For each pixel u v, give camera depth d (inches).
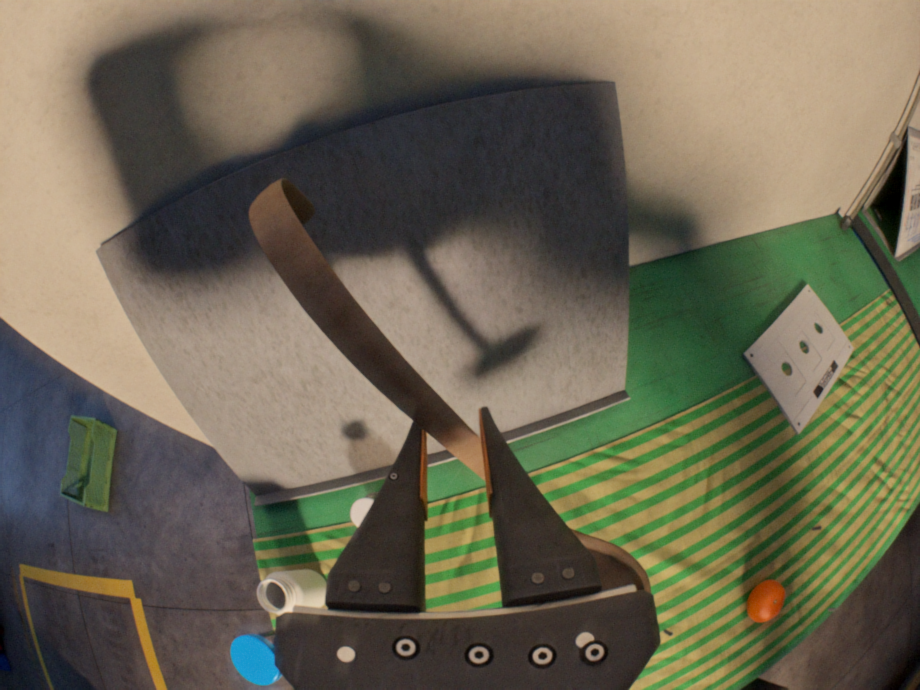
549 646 3.48
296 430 14.35
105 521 44.05
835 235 20.86
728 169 15.20
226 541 43.51
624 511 14.89
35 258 7.88
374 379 6.17
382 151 9.97
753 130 13.02
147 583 39.53
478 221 11.64
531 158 10.88
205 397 12.72
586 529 14.75
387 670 3.30
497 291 13.03
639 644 3.33
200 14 5.37
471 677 3.24
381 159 10.09
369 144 9.79
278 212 5.30
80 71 4.57
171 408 19.46
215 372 12.30
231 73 7.13
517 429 16.59
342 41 7.54
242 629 37.43
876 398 14.78
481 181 11.00
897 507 11.17
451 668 3.34
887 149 15.07
